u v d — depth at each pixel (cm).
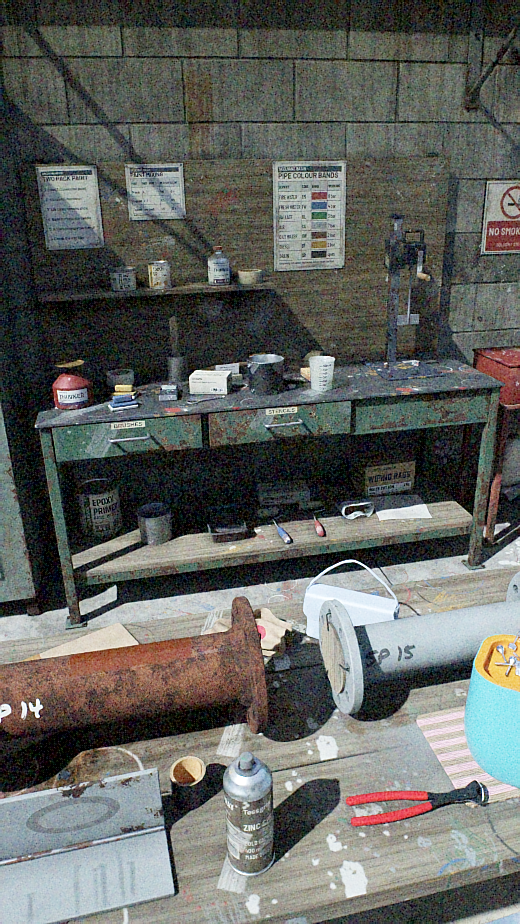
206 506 313.3
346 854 90.3
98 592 288.6
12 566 259.4
